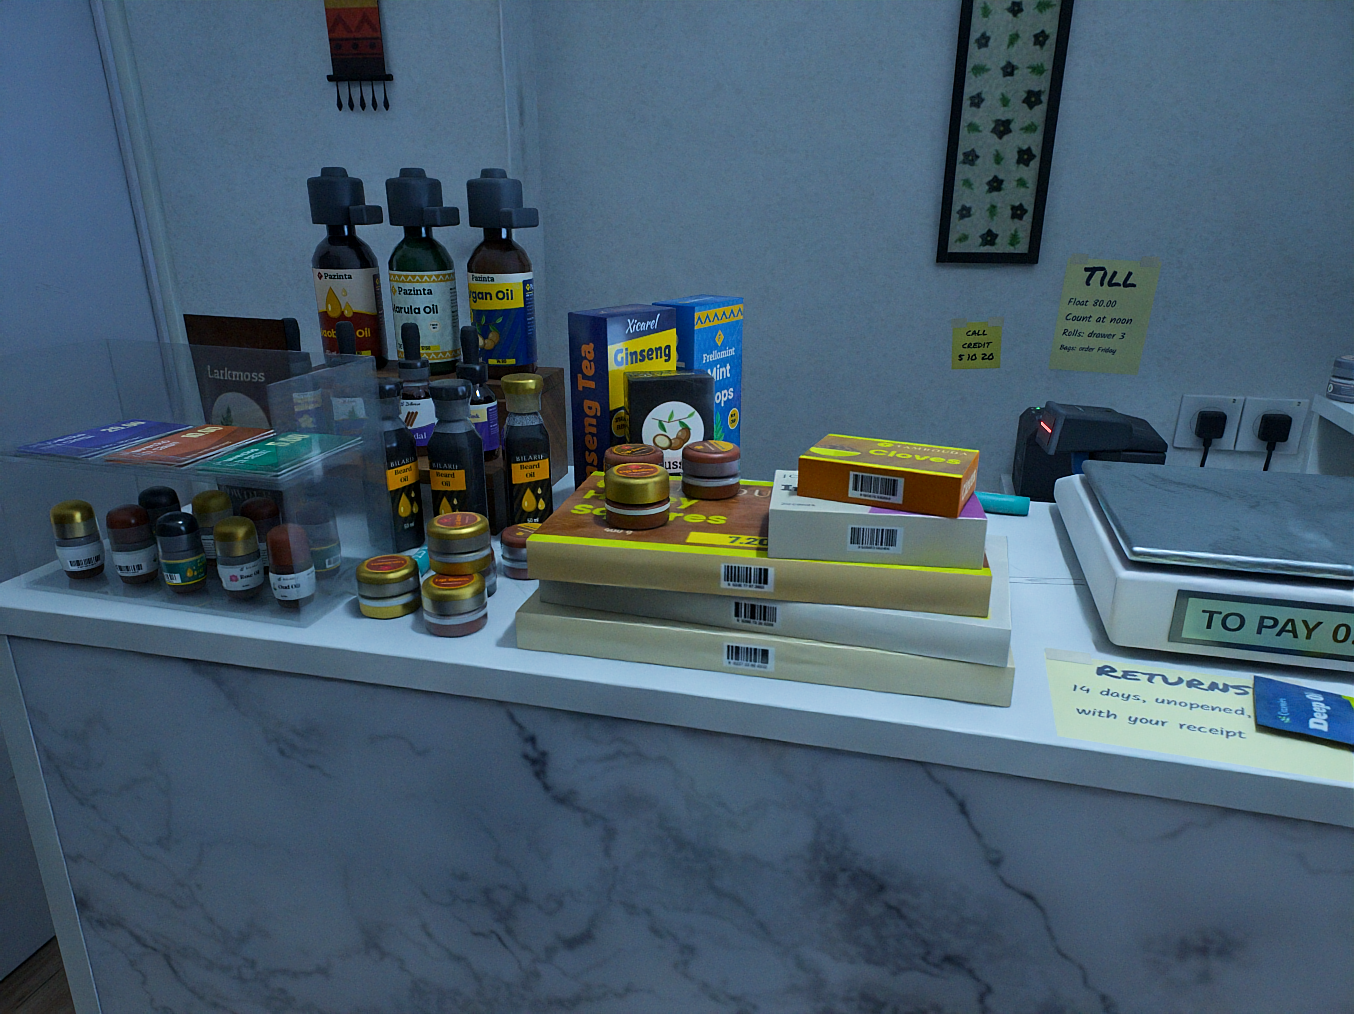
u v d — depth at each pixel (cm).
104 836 65.6
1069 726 46.8
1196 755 44.5
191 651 57.6
